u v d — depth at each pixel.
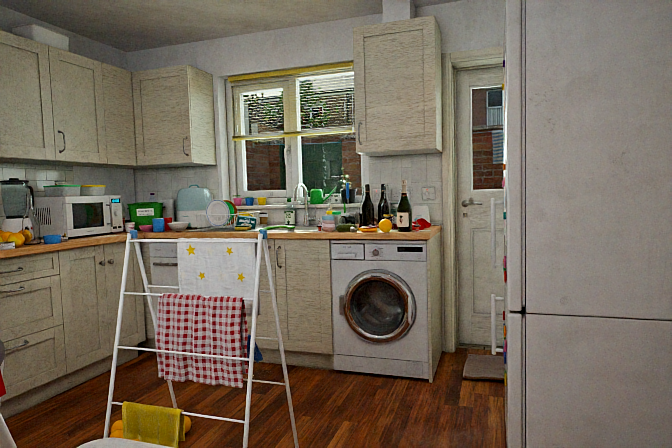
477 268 3.388
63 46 3.146
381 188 3.228
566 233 1.652
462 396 2.579
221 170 3.782
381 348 2.873
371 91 2.987
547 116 1.644
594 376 1.657
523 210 1.703
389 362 2.865
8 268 2.434
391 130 2.964
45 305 2.633
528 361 1.724
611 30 1.563
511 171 1.695
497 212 3.298
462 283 3.411
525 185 1.698
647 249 1.576
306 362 3.090
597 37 1.577
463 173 3.351
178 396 2.686
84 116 3.189
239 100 3.831
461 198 3.369
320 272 2.946
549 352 1.699
